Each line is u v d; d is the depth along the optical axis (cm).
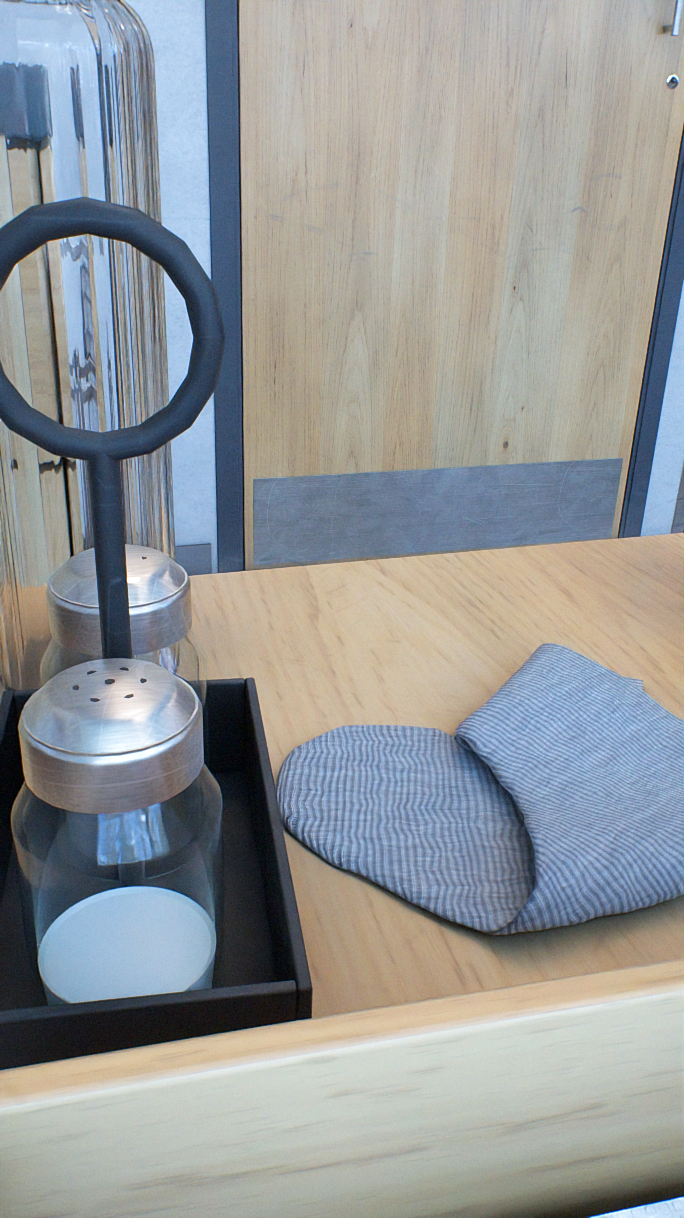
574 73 205.6
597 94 208.5
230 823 29.9
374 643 41.2
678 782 32.2
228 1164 15.1
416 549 241.1
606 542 51.9
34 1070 14.2
